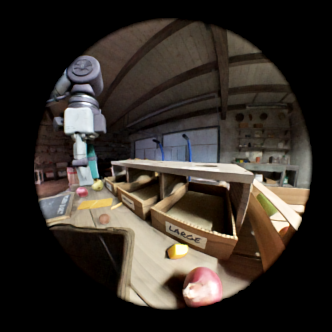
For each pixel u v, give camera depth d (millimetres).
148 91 1874
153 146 4719
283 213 66
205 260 102
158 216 169
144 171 434
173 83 1465
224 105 1803
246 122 2233
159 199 262
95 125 127
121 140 5159
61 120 97
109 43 566
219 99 2079
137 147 5652
